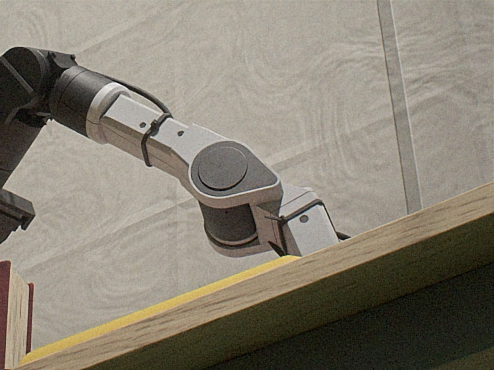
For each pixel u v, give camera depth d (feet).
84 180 6.509
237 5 6.512
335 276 2.258
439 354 2.197
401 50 5.768
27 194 6.697
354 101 5.778
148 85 6.590
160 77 6.569
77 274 6.213
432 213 2.205
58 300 6.198
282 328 2.368
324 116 5.834
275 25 6.292
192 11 6.678
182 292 5.790
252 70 6.230
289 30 6.222
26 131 4.772
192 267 5.830
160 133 4.445
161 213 6.102
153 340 2.414
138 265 6.021
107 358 2.455
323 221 4.089
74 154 6.646
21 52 4.701
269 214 4.161
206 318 2.369
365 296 2.297
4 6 7.624
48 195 6.604
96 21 7.077
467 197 2.181
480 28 5.574
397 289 2.281
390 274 2.251
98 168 6.495
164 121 4.471
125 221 6.208
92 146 6.600
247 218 4.245
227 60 6.359
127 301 5.948
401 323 2.264
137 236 6.116
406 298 2.283
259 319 2.348
